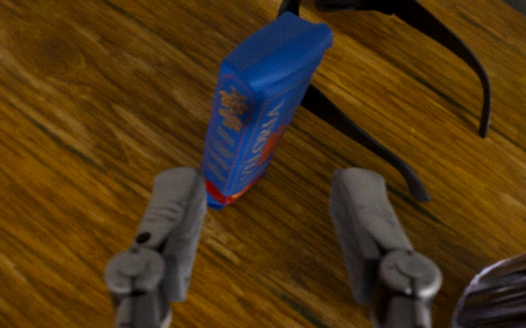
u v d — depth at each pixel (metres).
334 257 0.231
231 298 0.211
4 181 0.212
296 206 0.240
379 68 0.300
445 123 0.290
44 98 0.237
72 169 0.222
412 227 0.250
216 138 0.175
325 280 0.225
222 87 0.147
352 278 0.102
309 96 0.244
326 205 0.244
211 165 0.197
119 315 0.081
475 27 0.343
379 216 0.101
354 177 0.114
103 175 0.225
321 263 0.228
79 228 0.210
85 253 0.206
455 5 0.350
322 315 0.216
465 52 0.283
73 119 0.235
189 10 0.287
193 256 0.106
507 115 0.307
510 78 0.325
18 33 0.251
